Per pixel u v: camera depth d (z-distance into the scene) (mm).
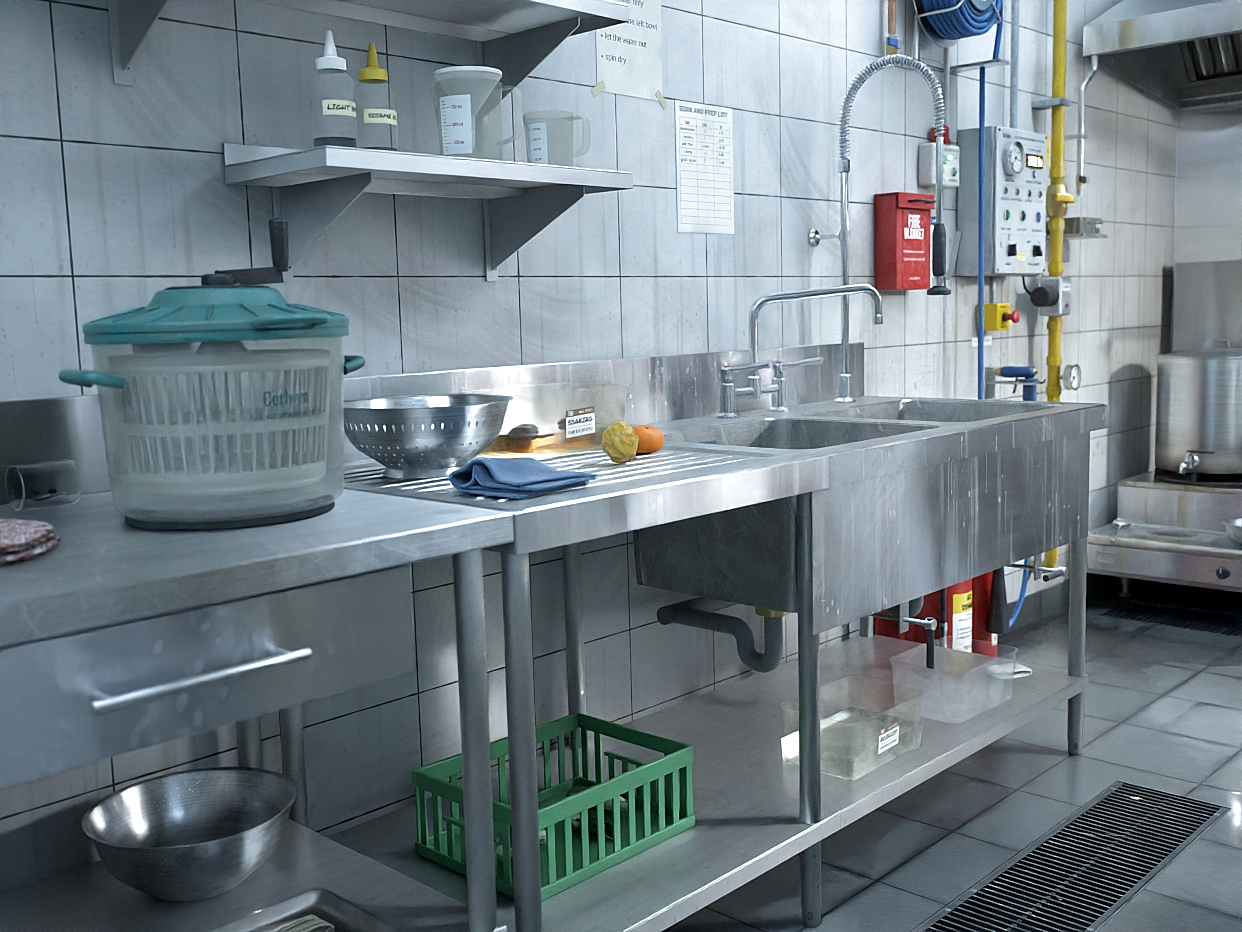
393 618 1485
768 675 3110
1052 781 2894
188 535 1492
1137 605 4536
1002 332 4039
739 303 3033
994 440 2548
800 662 2189
